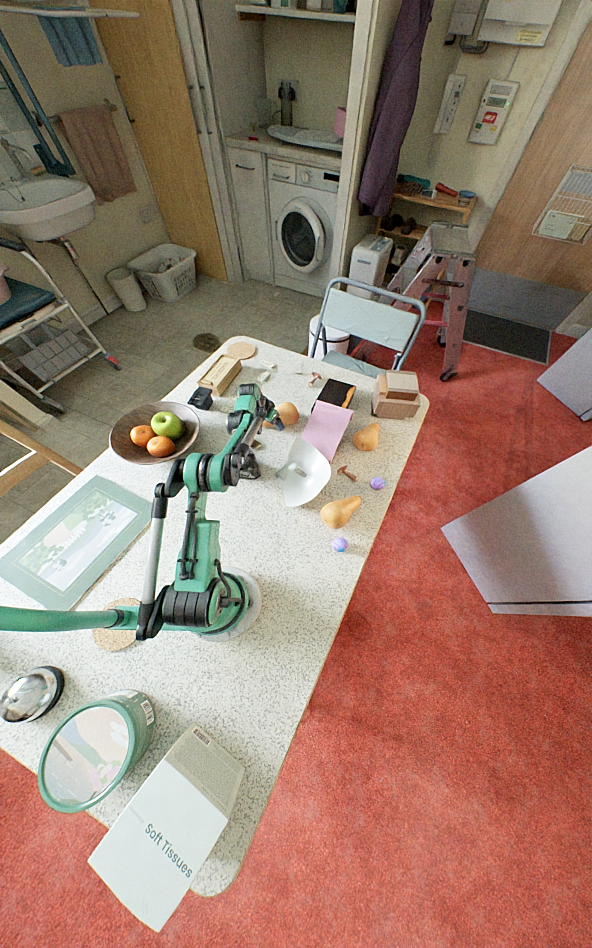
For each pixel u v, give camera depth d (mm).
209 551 374
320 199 1886
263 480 717
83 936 785
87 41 1351
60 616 343
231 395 862
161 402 754
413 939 805
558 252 1981
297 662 525
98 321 2186
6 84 1368
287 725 479
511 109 1590
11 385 1736
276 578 598
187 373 1935
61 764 391
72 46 1309
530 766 999
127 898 308
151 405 752
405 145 1864
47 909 805
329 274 2267
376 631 1193
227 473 375
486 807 944
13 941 776
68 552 604
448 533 1370
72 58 1329
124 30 1501
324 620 562
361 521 672
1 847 858
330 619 563
